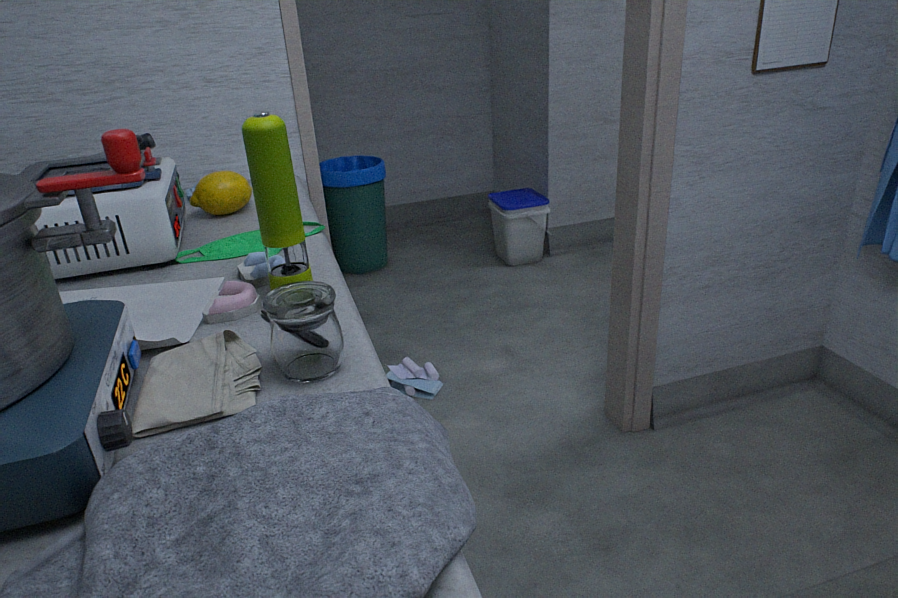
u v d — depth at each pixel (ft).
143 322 2.476
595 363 7.484
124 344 1.992
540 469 5.917
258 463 1.505
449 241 11.311
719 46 4.994
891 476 5.590
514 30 10.171
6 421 1.497
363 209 9.749
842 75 5.450
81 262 2.838
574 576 4.840
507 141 11.280
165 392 1.914
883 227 5.762
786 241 5.997
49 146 3.900
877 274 5.951
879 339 6.055
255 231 3.336
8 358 1.520
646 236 5.458
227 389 1.964
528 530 5.270
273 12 3.979
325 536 1.369
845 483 5.546
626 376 6.042
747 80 5.190
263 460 1.515
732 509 5.351
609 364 6.314
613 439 6.242
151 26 3.815
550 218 10.274
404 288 9.648
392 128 11.320
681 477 5.722
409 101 11.224
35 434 1.445
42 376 1.613
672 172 5.319
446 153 11.797
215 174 3.558
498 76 11.136
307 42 10.366
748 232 5.816
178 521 1.436
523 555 5.044
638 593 4.677
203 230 3.432
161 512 1.442
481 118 11.736
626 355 5.962
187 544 1.394
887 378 6.049
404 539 1.319
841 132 5.687
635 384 6.087
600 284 9.391
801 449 5.964
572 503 5.513
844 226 6.144
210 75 4.011
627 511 5.396
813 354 6.715
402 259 10.683
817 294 6.397
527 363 7.566
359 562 1.242
